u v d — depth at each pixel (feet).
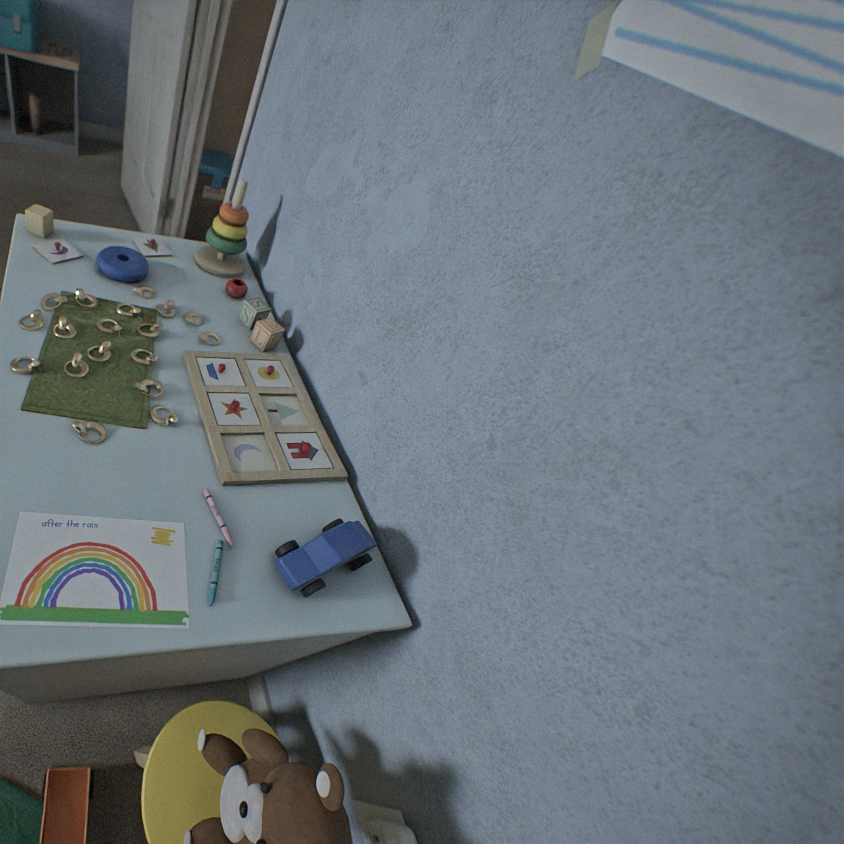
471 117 1.429
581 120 1.117
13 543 1.481
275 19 2.751
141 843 2.599
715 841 0.887
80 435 1.836
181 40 4.832
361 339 1.994
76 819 2.445
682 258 0.931
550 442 1.195
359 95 1.999
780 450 0.802
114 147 9.733
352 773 2.079
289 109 2.663
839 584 0.740
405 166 1.720
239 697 3.220
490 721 1.375
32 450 1.735
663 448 0.963
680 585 0.937
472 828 1.440
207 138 7.075
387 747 1.840
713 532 0.888
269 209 2.951
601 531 1.079
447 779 1.538
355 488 2.044
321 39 2.309
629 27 1.017
